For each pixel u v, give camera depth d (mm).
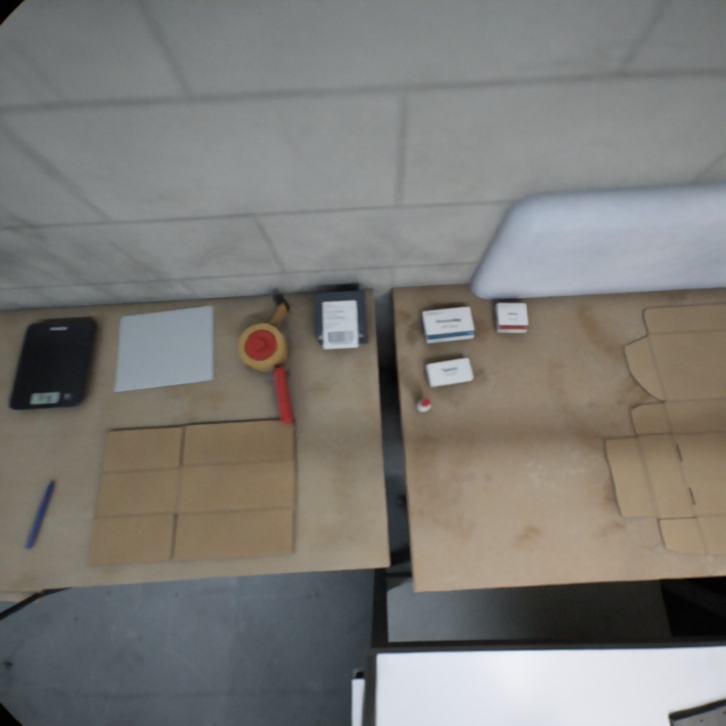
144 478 751
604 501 738
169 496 741
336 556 714
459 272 818
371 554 714
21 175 477
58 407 785
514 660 790
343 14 322
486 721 761
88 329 834
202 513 732
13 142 428
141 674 1413
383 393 1712
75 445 779
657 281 814
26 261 674
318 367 822
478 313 855
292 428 777
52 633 1454
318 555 715
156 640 1443
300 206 568
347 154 473
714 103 431
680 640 844
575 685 777
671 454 759
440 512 735
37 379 802
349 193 546
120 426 789
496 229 660
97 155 453
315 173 502
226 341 842
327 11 319
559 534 721
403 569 1504
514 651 795
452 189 550
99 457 771
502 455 765
